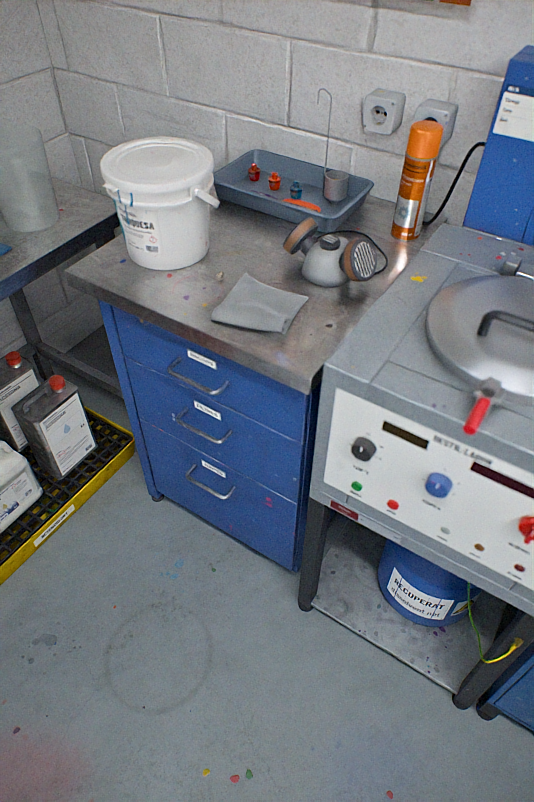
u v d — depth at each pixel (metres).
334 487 1.121
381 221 1.321
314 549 1.333
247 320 1.040
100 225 1.328
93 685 1.461
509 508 0.881
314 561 1.372
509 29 1.063
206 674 1.480
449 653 1.459
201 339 1.061
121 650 1.522
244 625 1.568
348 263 1.077
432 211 1.371
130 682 1.466
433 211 1.370
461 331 0.902
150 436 1.533
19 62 1.680
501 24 1.065
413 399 0.858
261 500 1.404
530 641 1.074
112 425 1.975
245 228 1.299
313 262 1.130
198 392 1.258
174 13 1.427
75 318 2.309
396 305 1.019
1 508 1.627
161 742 1.373
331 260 1.114
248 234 1.281
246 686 1.460
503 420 0.829
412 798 1.296
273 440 1.203
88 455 1.883
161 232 1.110
